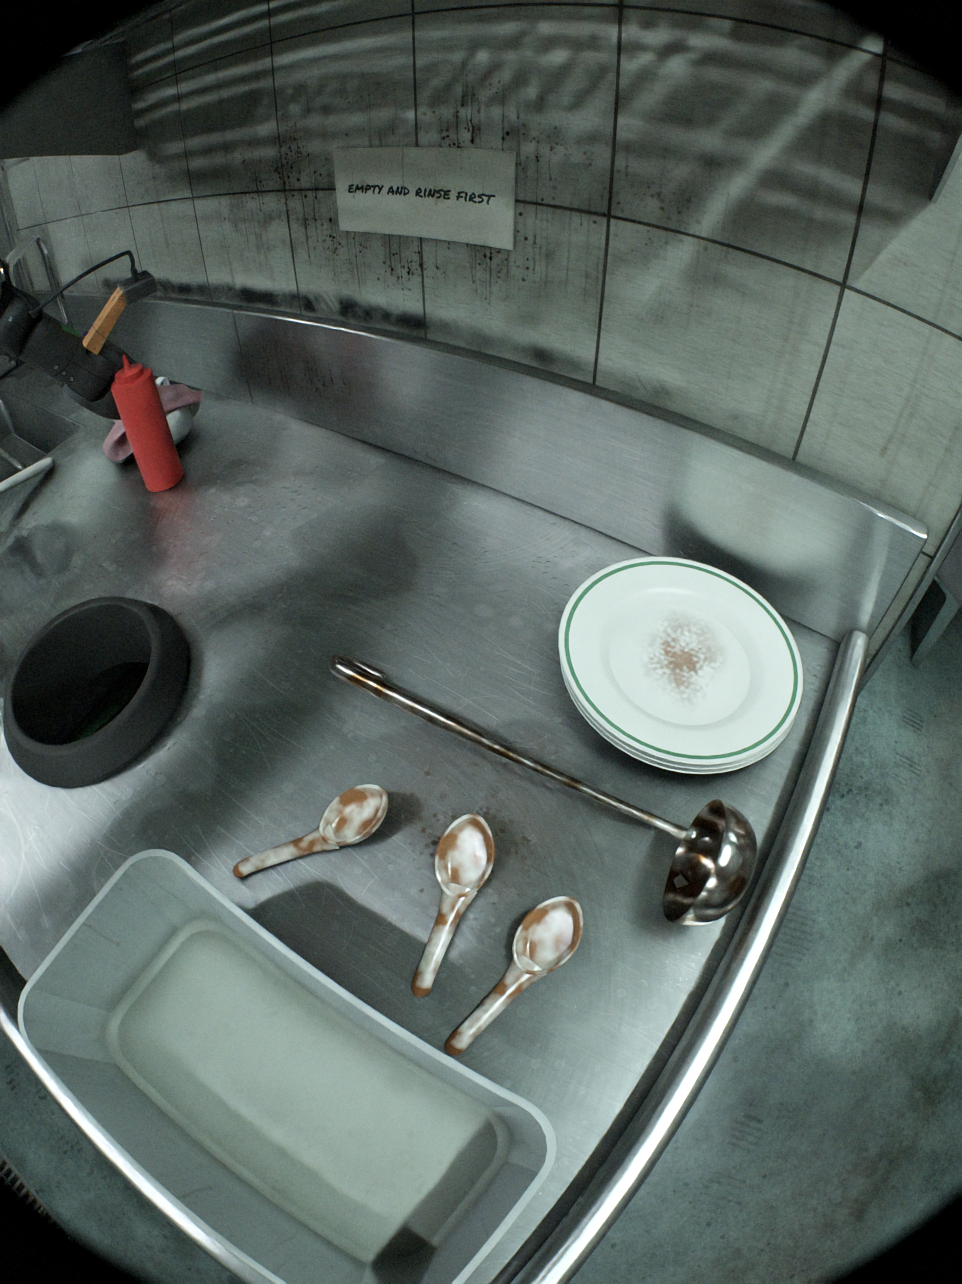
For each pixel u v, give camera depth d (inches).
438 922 16.44
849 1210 29.61
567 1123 12.99
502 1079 13.84
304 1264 8.49
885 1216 28.26
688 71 12.25
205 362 33.70
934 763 56.61
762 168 13.55
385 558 25.64
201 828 18.22
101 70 18.60
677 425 21.01
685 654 21.69
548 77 14.44
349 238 23.38
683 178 15.15
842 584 21.07
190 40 17.53
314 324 27.03
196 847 17.81
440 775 19.63
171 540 26.69
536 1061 14.15
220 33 16.87
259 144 21.35
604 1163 11.79
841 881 49.56
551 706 21.23
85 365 24.54
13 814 17.91
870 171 11.66
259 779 19.40
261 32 16.39
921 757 57.18
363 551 25.92
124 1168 10.16
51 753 18.32
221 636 23.11
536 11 12.56
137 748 19.58
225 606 24.08
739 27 10.29
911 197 11.45
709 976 15.44
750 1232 30.14
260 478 29.38
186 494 28.85
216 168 23.41
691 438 21.01
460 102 16.47
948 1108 33.68
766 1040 41.18
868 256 13.61
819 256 14.58
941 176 8.63
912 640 67.42
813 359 17.08
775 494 20.47
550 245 19.39
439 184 19.36
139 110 22.06
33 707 21.10
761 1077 39.16
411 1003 15.18
